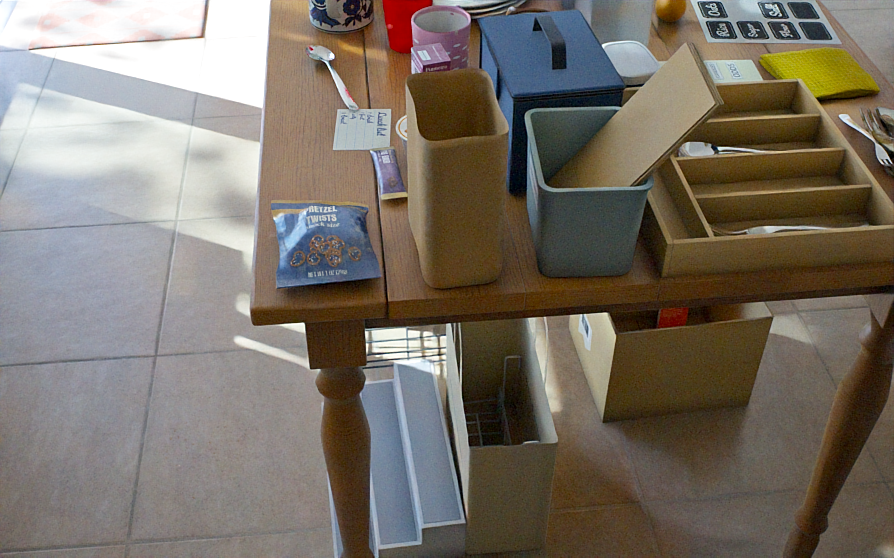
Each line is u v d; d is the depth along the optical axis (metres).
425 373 1.926
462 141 1.014
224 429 1.959
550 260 1.131
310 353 1.244
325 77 1.496
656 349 1.847
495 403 2.003
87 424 1.970
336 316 1.134
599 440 1.930
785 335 2.139
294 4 1.678
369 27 1.613
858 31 3.164
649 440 1.928
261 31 3.187
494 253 1.114
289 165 1.326
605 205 1.079
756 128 1.326
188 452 1.917
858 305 2.207
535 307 1.152
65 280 2.294
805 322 2.168
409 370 1.932
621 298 1.154
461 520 1.675
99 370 2.080
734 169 1.267
